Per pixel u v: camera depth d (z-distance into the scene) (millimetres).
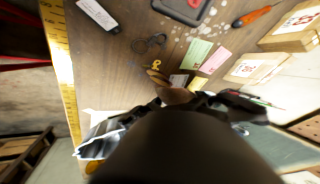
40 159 1158
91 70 180
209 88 341
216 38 210
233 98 93
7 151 962
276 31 224
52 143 1374
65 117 1262
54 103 1075
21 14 393
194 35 191
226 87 371
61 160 1221
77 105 226
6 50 679
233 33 214
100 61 173
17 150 989
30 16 434
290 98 297
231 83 361
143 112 150
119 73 201
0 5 323
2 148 978
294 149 238
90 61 169
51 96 1009
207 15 172
